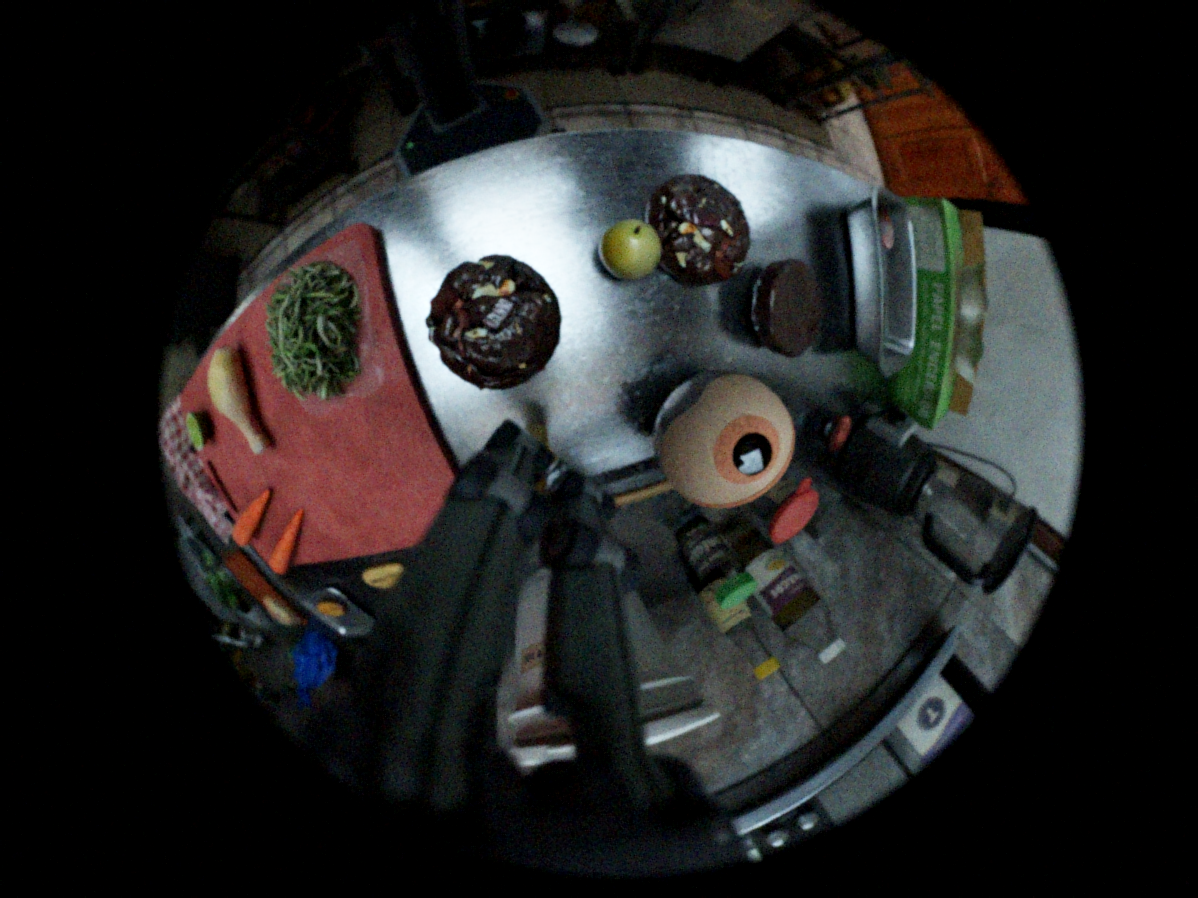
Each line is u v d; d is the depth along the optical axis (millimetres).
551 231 178
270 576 175
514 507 52
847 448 394
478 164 138
